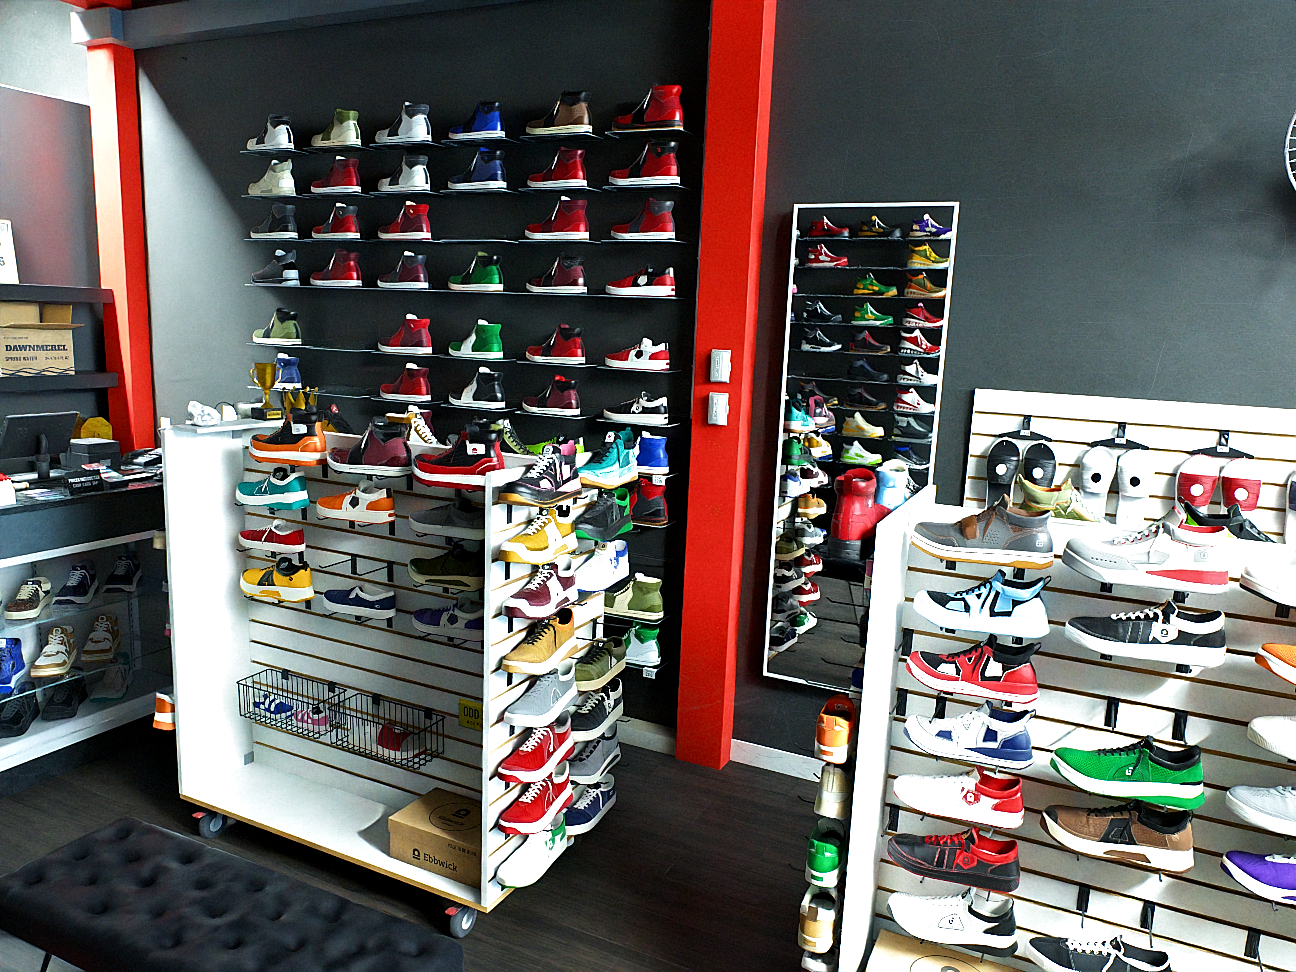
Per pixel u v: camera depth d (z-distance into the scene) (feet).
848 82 10.966
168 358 16.693
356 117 13.751
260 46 14.758
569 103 12.085
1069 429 10.402
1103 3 9.747
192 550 10.171
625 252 12.519
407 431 9.286
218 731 10.757
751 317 11.655
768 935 9.203
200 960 6.364
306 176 14.724
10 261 15.596
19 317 15.848
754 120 11.114
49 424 12.278
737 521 12.052
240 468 10.605
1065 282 10.270
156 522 12.414
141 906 6.930
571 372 13.140
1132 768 6.565
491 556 8.085
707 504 12.084
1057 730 7.138
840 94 11.025
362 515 9.489
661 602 12.713
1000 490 10.704
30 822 10.625
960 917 7.261
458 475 8.807
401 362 14.425
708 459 11.989
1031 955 7.102
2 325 15.617
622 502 9.434
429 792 9.839
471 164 12.942
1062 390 10.435
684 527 12.714
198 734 10.517
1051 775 7.204
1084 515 7.146
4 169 15.444
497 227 13.332
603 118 12.383
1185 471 9.855
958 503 11.098
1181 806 6.459
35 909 6.885
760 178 11.384
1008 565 6.733
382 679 10.145
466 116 13.296
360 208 14.349
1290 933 6.653
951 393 10.956
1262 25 9.194
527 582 8.645
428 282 13.978
